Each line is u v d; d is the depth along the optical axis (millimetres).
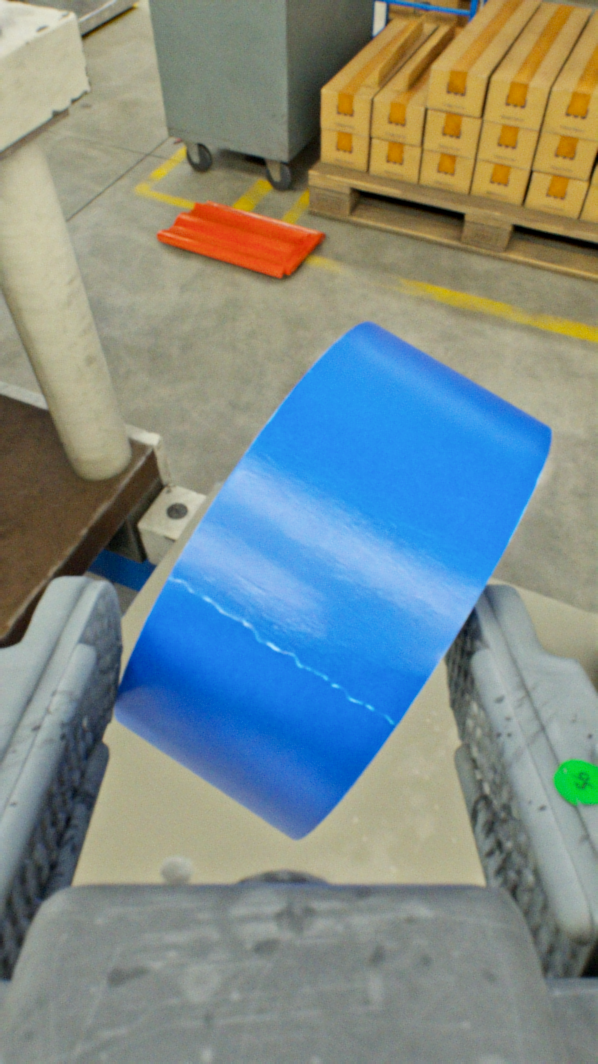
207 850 309
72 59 310
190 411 1788
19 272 347
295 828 143
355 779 126
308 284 2123
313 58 2220
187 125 2350
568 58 2047
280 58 2066
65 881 103
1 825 85
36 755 95
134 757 333
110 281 2126
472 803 118
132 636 372
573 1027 58
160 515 507
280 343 1953
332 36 2294
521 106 1920
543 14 2193
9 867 82
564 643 371
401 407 134
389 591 120
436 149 2098
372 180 2218
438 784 326
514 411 151
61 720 101
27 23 294
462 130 2029
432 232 2261
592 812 88
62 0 3385
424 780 327
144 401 1809
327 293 2096
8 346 1939
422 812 319
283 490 123
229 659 125
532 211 2111
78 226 2312
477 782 121
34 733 97
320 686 122
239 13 2020
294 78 2146
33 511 458
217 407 1797
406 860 307
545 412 1793
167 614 126
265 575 122
